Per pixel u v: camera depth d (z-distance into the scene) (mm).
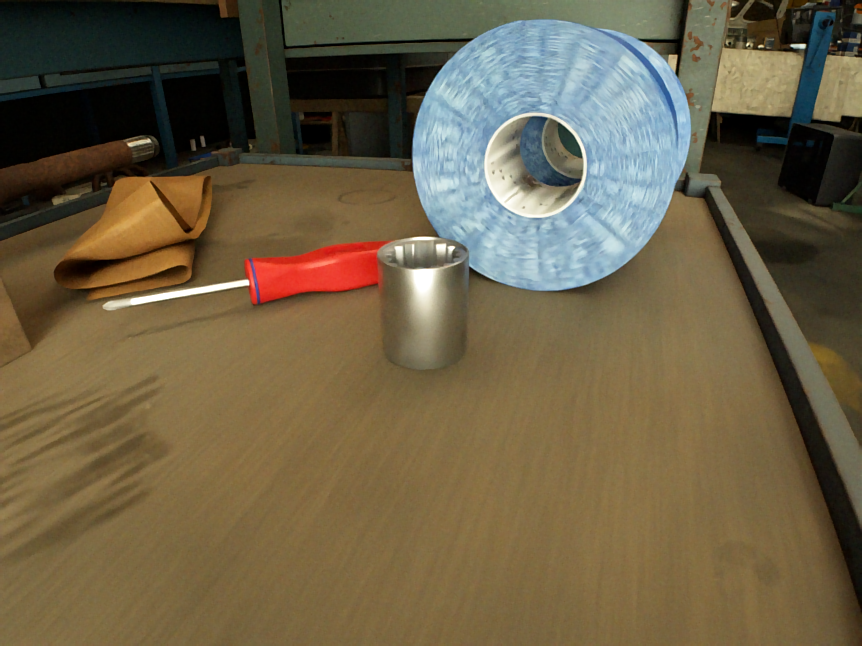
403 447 182
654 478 166
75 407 204
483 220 289
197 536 148
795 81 3762
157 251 324
